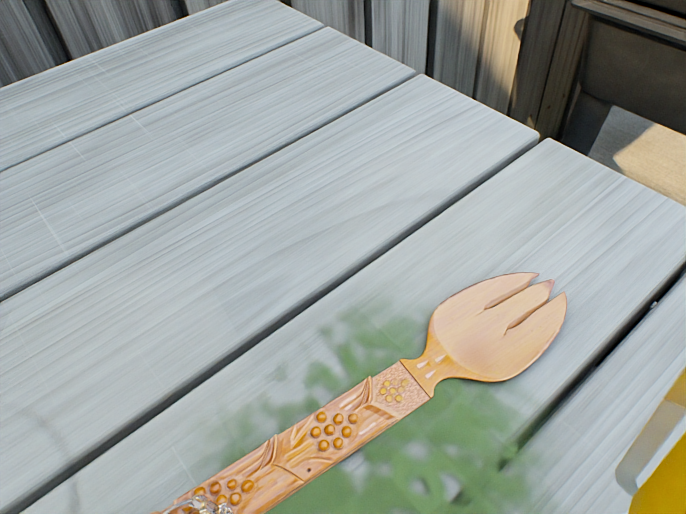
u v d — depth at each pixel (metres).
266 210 0.236
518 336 0.183
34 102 0.310
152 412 0.179
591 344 0.182
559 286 0.199
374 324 0.193
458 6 0.722
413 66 0.727
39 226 0.238
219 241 0.225
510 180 0.240
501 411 0.166
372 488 0.153
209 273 0.214
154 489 0.158
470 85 0.846
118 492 0.158
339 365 0.182
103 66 0.334
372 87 0.299
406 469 0.156
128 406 0.177
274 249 0.220
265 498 0.151
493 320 0.188
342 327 0.193
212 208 0.239
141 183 0.254
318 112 0.286
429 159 0.254
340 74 0.311
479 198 0.234
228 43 0.345
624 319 0.189
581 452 0.158
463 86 0.834
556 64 1.002
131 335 0.196
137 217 0.239
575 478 0.153
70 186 0.256
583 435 0.161
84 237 0.232
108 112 0.298
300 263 0.214
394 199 0.236
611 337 0.185
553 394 0.172
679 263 0.205
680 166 1.071
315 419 0.166
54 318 0.203
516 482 0.153
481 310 0.191
